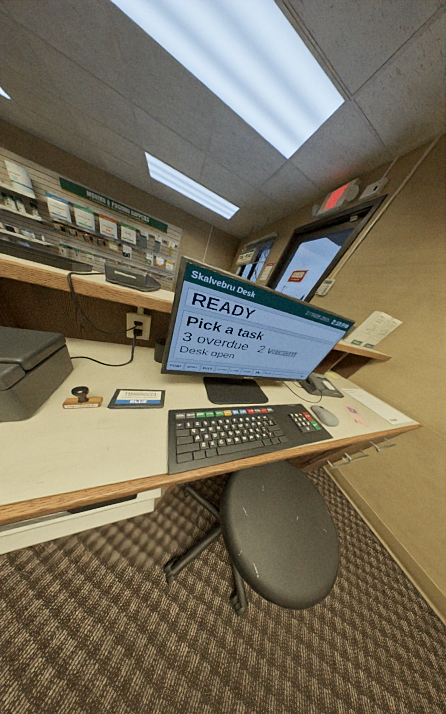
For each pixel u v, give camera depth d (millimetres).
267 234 2401
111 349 555
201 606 507
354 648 519
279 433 399
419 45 626
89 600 464
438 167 844
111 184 2480
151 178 2179
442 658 552
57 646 400
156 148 1606
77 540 551
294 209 1859
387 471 844
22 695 349
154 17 768
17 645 389
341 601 601
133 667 404
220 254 3511
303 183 1453
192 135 1333
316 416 551
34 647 392
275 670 451
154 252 3186
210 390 489
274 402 553
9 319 448
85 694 365
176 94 1068
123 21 816
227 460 302
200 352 368
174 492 752
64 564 504
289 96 894
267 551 333
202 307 303
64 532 500
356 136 980
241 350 400
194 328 325
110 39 901
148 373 492
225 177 1699
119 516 565
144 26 807
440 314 761
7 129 1987
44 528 496
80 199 2496
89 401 323
